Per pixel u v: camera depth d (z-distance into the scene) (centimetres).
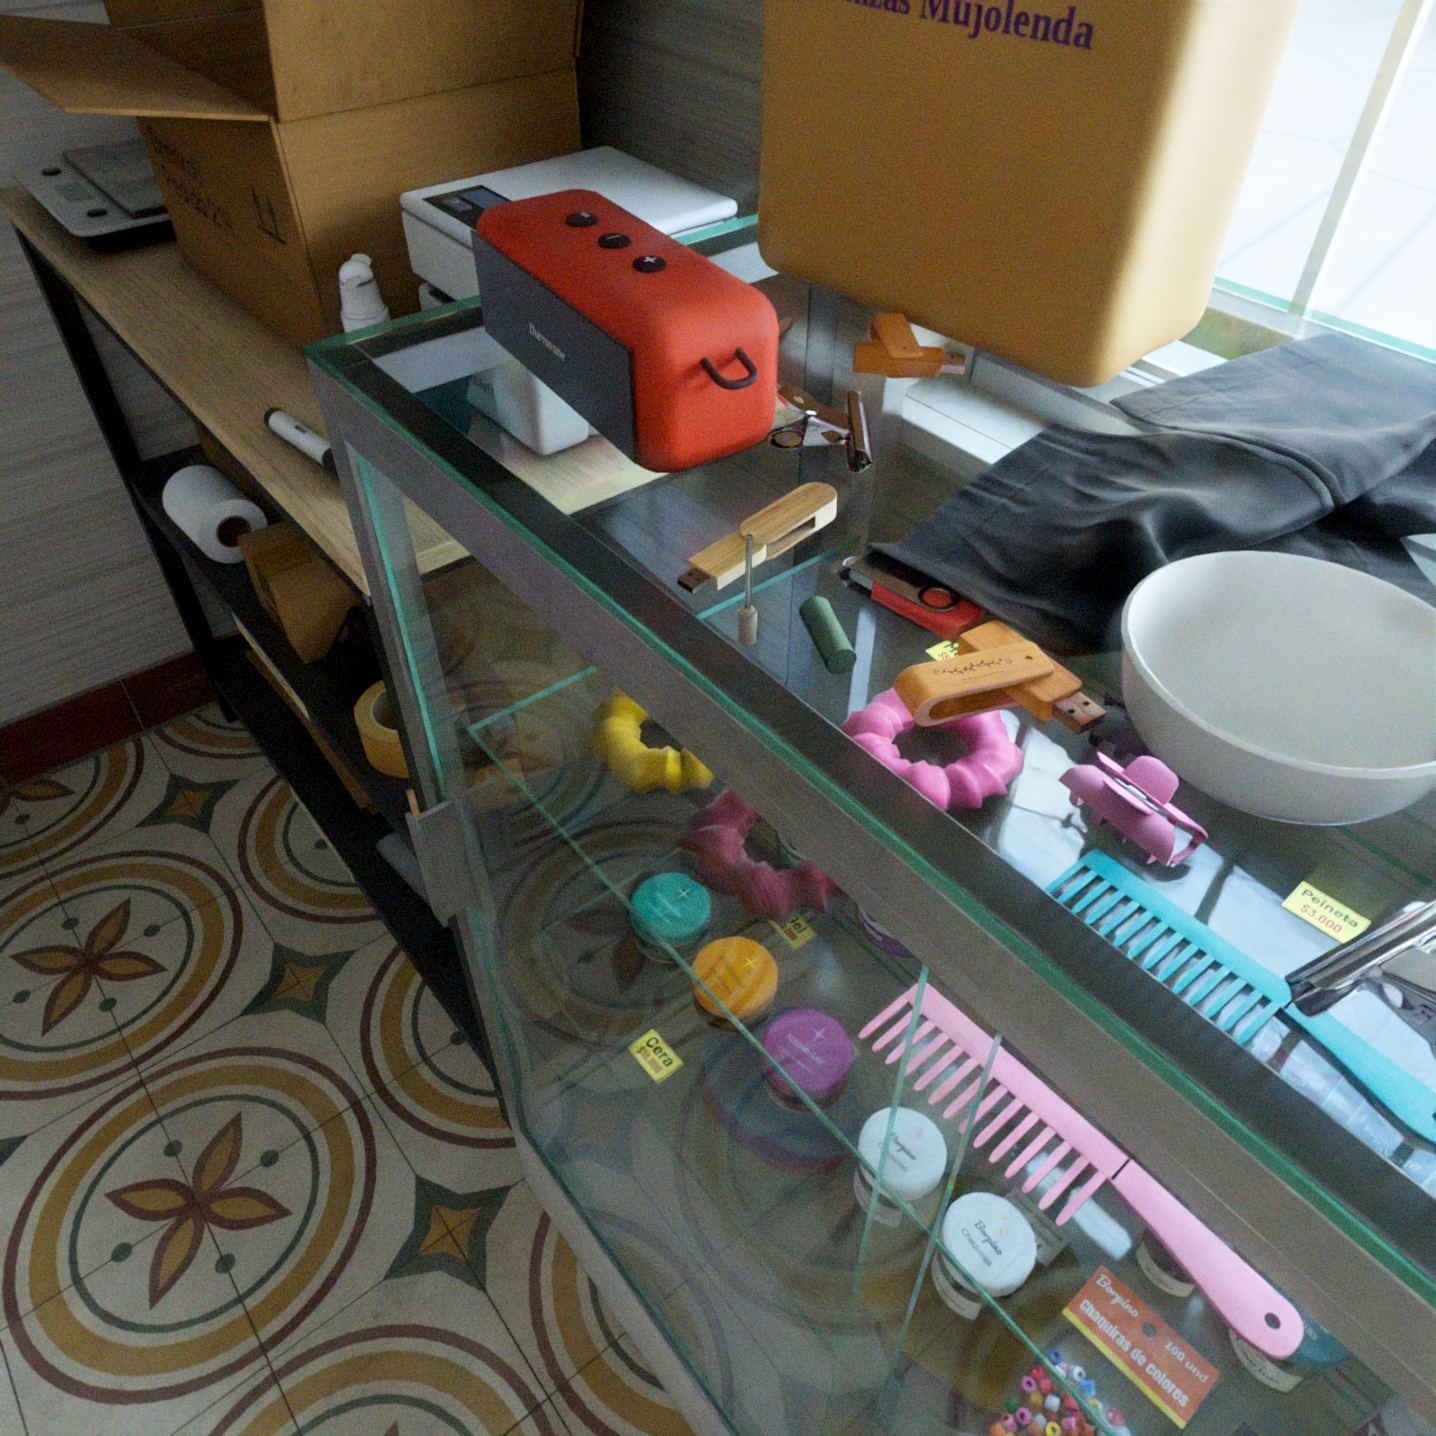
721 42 89.7
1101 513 42.4
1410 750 32.6
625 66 100.4
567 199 51.4
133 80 80.6
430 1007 140.2
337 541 75.4
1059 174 48.4
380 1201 122.5
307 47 76.2
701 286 44.1
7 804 165.8
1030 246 51.1
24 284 134.9
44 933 148.8
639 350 42.3
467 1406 108.2
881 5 50.5
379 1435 106.5
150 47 92.1
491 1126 128.7
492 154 90.4
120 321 100.8
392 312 92.0
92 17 125.6
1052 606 38.8
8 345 137.3
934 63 50.0
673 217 78.5
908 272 56.5
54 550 153.7
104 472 152.2
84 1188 123.9
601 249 47.0
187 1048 136.3
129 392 148.7
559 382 49.0
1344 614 34.9
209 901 152.6
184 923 149.9
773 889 63.0
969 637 37.7
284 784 168.5
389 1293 115.7
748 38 87.2
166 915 150.8
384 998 141.2
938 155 52.1
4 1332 113.5
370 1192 123.3
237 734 176.5
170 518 140.6
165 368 94.1
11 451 143.8
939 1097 56.1
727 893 63.7
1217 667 36.2
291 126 79.8
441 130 86.7
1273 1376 68.7
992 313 54.1
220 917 150.5
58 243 114.3
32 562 152.7
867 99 53.4
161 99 77.0
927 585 39.9
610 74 102.6
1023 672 36.0
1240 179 51.7
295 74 77.0
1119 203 46.9
